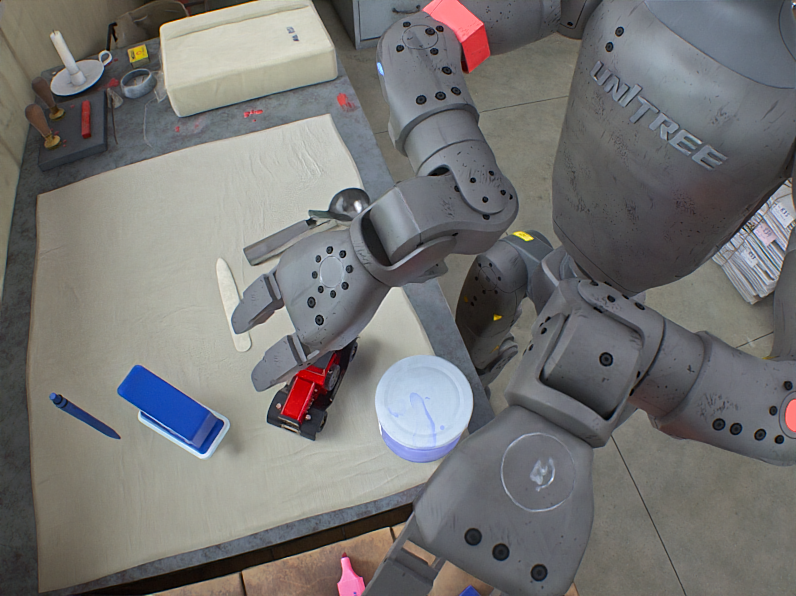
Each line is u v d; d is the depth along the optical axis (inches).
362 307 14.31
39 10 38.13
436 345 24.23
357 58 84.79
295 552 38.69
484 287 30.64
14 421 22.23
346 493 20.80
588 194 19.42
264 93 33.45
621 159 16.57
